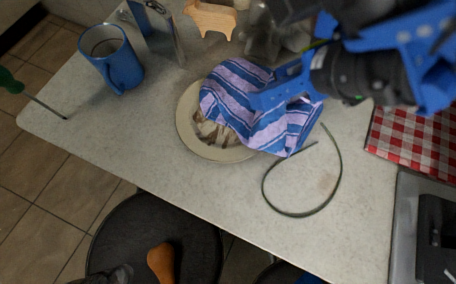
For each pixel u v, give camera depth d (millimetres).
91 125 418
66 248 1007
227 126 417
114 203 1083
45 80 1323
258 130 356
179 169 392
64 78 454
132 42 492
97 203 1081
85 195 1092
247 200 376
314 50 231
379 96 166
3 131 1200
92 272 570
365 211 375
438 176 391
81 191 1099
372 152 409
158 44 450
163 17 356
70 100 436
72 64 467
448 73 149
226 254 1016
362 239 359
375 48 156
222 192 380
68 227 1039
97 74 459
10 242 1010
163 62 475
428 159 402
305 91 254
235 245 1030
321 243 356
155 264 518
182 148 407
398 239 350
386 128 426
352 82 192
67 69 462
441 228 344
